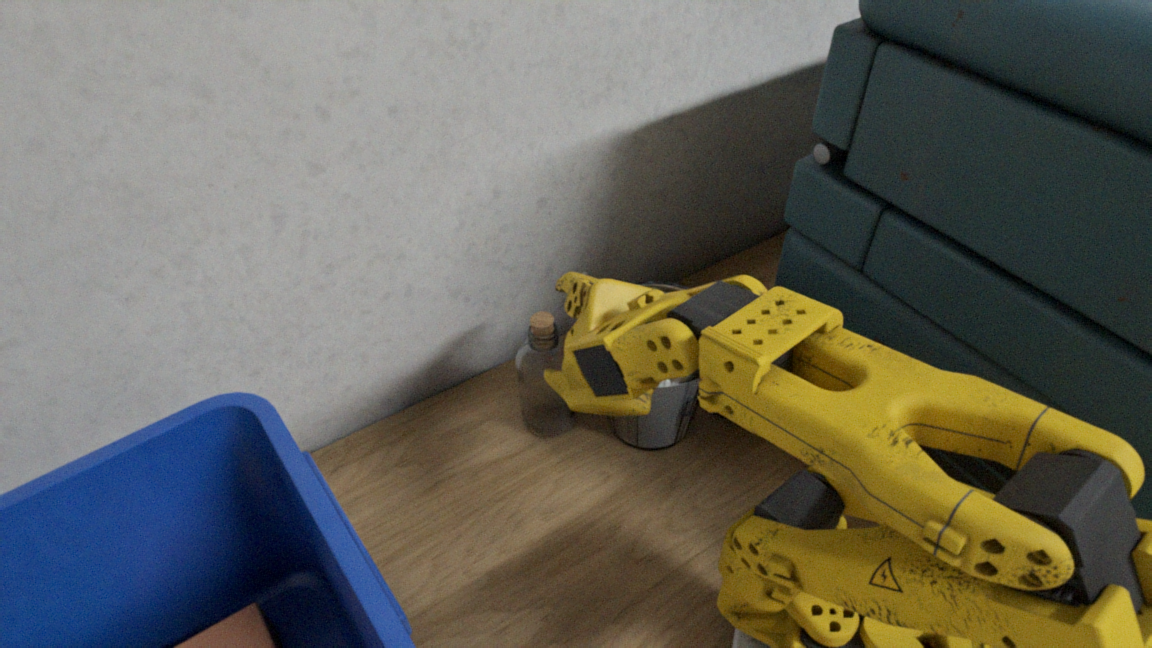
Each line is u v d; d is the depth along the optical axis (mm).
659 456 498
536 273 531
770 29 514
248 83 344
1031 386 341
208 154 353
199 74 330
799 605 329
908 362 251
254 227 389
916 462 215
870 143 368
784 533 283
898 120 349
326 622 417
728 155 571
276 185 382
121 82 315
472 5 382
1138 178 270
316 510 302
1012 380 351
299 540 416
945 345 375
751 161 592
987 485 383
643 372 299
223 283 398
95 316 370
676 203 571
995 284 335
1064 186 294
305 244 412
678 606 421
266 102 354
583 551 448
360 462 502
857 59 355
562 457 500
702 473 487
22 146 308
